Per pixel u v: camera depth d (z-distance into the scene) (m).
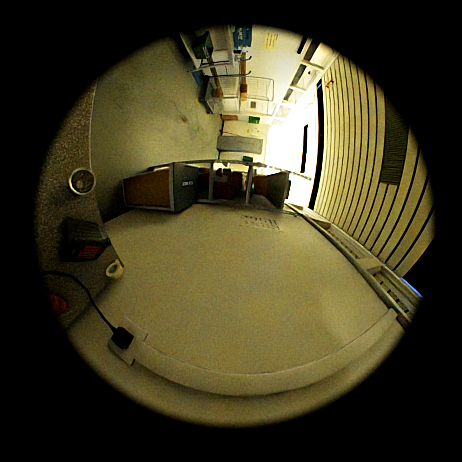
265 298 0.235
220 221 0.683
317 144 1.146
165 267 0.287
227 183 0.973
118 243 0.307
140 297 0.161
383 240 0.268
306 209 1.717
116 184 0.518
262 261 0.379
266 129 2.969
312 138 1.235
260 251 0.436
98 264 0.104
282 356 0.084
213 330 0.146
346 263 0.333
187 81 0.524
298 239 0.560
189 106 0.982
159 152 0.964
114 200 0.539
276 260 0.387
